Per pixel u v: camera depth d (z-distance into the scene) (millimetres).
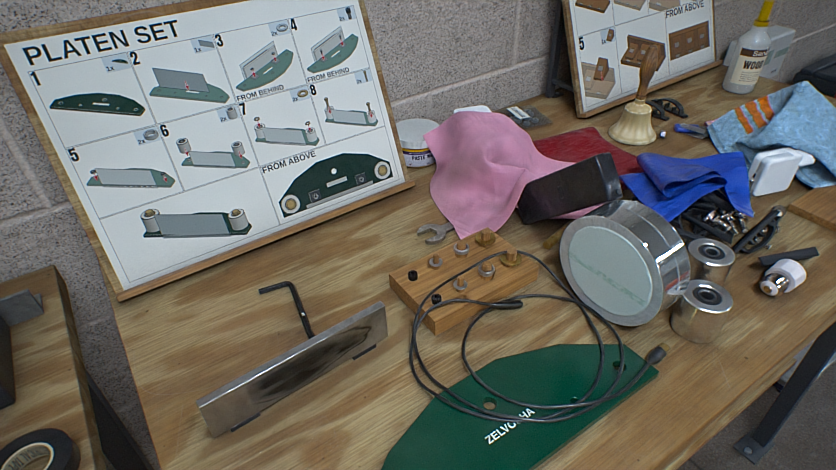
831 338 1168
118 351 867
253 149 714
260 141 716
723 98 1070
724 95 1081
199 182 686
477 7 922
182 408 542
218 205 703
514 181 788
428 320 606
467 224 761
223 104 685
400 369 572
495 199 797
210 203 698
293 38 715
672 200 706
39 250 719
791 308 625
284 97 722
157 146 655
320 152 762
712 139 924
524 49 1036
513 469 472
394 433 513
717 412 522
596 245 582
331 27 738
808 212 750
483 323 620
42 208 696
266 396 523
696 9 1128
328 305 650
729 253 628
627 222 545
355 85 771
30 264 722
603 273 590
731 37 1454
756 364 564
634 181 763
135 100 634
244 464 493
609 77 1033
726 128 916
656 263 526
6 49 567
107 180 634
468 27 932
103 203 636
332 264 709
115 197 641
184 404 546
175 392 558
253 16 684
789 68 1764
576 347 577
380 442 506
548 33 1051
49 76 589
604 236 567
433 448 490
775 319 612
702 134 954
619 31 1024
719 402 530
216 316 641
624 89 1060
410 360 576
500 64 1021
